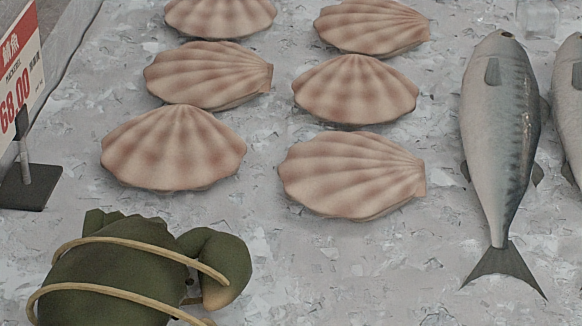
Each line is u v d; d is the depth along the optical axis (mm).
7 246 627
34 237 633
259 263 616
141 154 669
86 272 539
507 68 738
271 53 815
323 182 649
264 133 728
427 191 676
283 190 674
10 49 612
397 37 801
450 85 782
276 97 763
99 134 724
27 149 708
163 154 668
